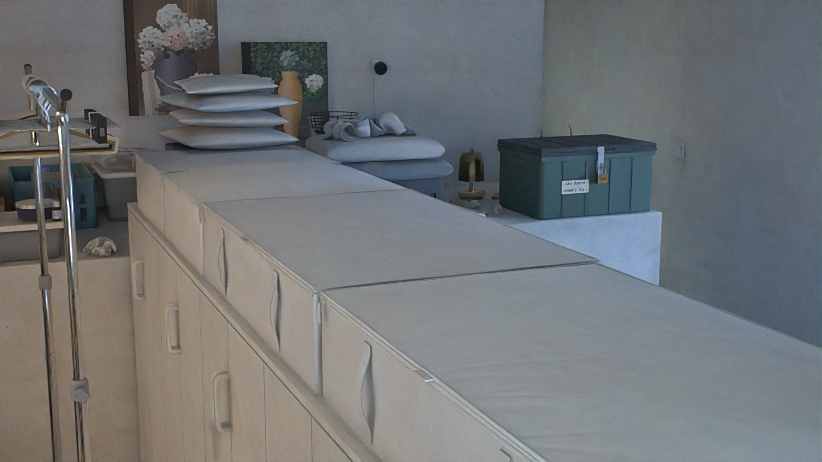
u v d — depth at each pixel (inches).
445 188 202.60
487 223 88.74
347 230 83.79
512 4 206.13
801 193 200.22
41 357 141.38
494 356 52.26
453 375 50.61
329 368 66.64
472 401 47.46
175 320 112.70
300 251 77.52
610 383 47.65
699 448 40.91
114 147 115.95
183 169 120.35
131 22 177.13
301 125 192.03
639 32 244.08
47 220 142.64
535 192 170.54
